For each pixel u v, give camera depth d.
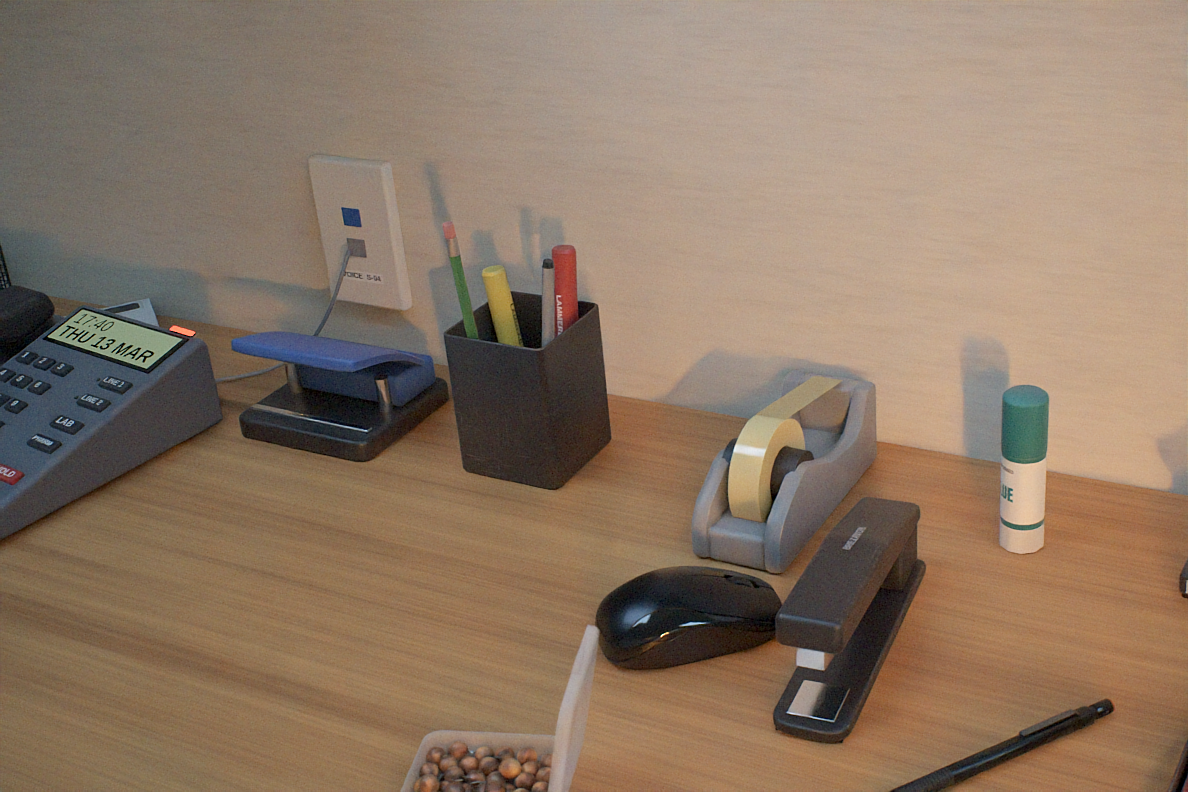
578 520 1.009
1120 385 0.966
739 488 0.938
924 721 0.808
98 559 1.021
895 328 1.026
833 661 0.845
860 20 0.948
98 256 1.382
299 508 1.055
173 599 0.971
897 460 1.039
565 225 1.120
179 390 1.131
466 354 1.029
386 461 1.101
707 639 0.860
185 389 1.135
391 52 1.130
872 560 0.826
